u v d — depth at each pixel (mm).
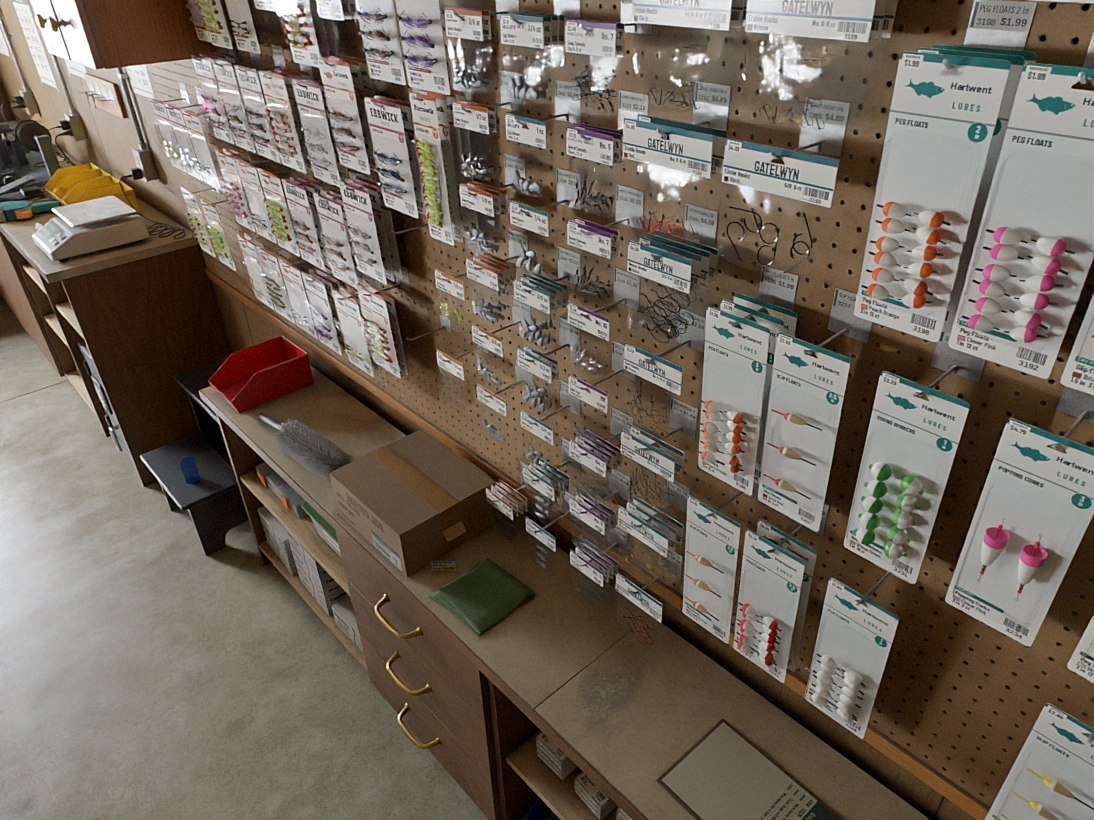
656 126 894
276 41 1680
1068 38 643
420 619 1542
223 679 2179
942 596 949
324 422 2031
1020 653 899
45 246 2519
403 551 1505
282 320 2337
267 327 2543
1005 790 904
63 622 2372
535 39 984
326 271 1897
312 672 2193
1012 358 714
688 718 1257
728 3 778
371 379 2005
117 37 1772
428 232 1516
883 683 1078
